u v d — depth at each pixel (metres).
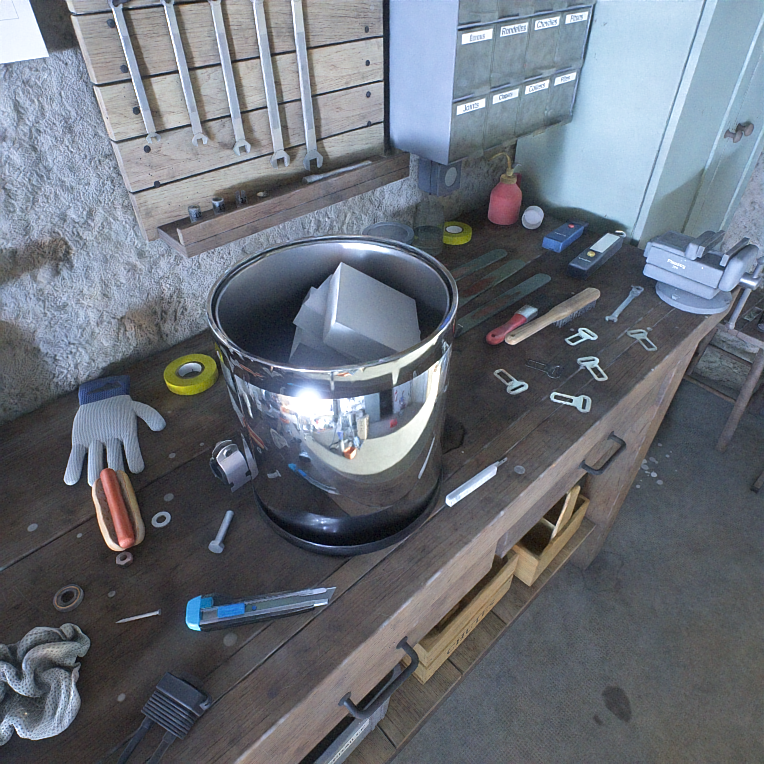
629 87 1.160
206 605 0.608
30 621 0.607
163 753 0.500
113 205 0.815
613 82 1.179
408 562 0.661
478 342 0.994
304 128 0.915
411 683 1.159
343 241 0.672
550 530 1.346
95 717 0.534
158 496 0.737
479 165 1.390
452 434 0.821
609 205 1.316
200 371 0.906
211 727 0.528
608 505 1.393
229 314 0.602
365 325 0.551
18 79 0.664
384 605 0.620
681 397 2.167
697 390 2.198
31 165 0.719
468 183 1.400
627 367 0.938
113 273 0.864
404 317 0.612
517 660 1.413
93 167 0.773
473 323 1.032
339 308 0.548
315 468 0.563
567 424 0.836
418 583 0.640
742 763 1.237
